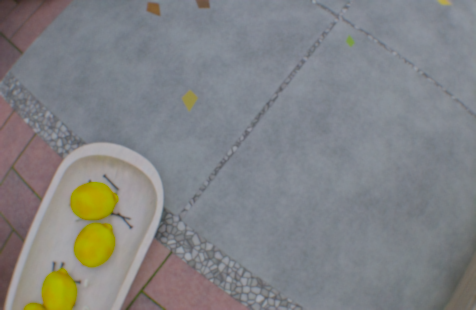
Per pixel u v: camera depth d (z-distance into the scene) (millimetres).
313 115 801
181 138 785
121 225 725
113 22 870
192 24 865
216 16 872
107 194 685
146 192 730
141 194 735
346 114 803
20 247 715
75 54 845
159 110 803
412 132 793
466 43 870
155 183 690
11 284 626
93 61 839
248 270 713
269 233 732
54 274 639
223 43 850
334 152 779
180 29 861
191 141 784
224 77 825
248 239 729
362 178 763
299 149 780
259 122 796
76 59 841
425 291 694
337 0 891
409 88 823
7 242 717
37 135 787
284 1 887
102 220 727
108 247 662
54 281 625
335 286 702
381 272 709
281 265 715
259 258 719
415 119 802
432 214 741
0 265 700
